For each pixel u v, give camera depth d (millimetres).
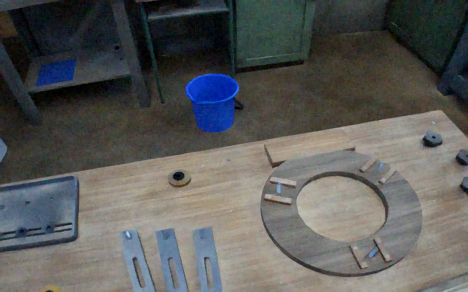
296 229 587
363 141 753
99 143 1976
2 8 1471
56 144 1974
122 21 1718
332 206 638
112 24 2328
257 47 2249
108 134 2026
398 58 2567
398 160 713
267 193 640
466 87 2031
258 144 751
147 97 2132
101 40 2399
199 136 2005
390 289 522
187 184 679
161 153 1917
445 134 765
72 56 2214
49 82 2008
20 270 546
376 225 607
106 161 1879
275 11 2073
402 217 596
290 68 2468
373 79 2375
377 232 578
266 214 609
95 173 699
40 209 632
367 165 673
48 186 670
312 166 683
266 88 2308
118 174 697
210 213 632
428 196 647
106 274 548
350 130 777
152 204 646
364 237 591
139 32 2425
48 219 616
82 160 1886
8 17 3259
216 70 2460
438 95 2252
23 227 592
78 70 2094
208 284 538
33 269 549
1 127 2086
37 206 636
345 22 2745
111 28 2348
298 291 527
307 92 2275
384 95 2251
